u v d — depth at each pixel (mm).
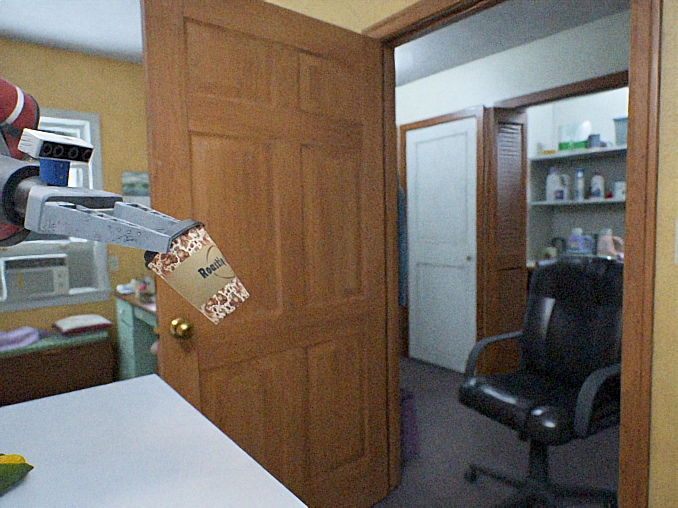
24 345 3080
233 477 755
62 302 3546
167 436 905
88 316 3464
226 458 817
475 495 2084
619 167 3511
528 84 3109
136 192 3844
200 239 532
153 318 2753
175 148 1377
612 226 3575
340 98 1791
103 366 3370
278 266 1640
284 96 1622
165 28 1344
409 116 3966
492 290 3082
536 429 1681
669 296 1179
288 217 1654
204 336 1463
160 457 825
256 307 1588
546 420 1669
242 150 1525
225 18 1464
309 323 1737
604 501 1955
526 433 1729
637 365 1236
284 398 1677
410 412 2424
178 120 1380
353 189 1856
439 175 3757
